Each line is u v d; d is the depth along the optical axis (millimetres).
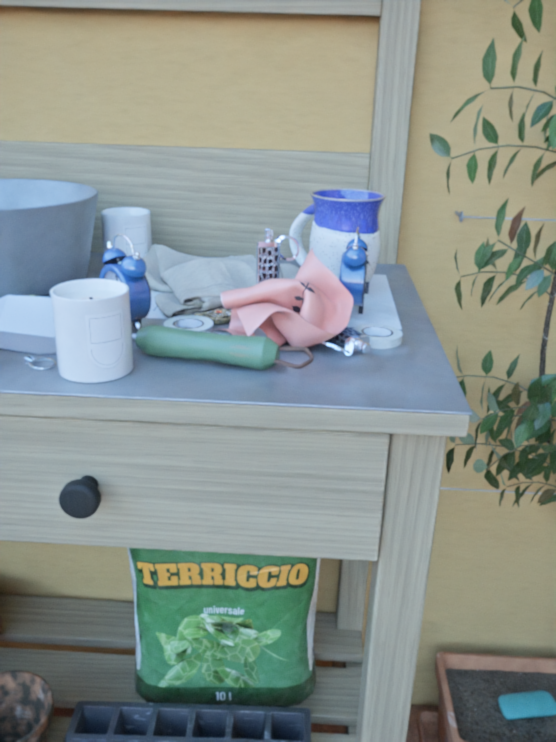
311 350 629
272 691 1019
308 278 667
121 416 536
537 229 959
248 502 570
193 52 894
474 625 1235
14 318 650
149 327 595
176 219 945
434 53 880
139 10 878
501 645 1250
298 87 904
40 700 940
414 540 591
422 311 746
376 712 671
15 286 729
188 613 964
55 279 755
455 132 916
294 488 563
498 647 1252
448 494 1132
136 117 928
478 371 1046
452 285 996
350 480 557
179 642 979
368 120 915
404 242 976
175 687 1012
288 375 575
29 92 923
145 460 560
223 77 904
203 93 912
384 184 899
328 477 557
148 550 937
